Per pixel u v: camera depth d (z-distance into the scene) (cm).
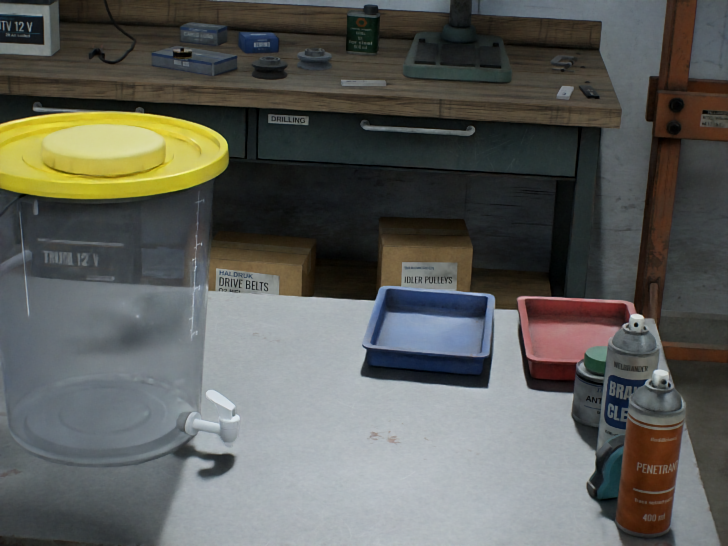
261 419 198.8
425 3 421.3
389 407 203.8
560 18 420.0
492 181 438.3
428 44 393.1
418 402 205.7
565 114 354.3
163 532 170.4
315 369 214.7
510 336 229.1
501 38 409.0
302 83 364.0
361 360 218.4
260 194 444.9
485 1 419.9
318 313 234.9
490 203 440.7
